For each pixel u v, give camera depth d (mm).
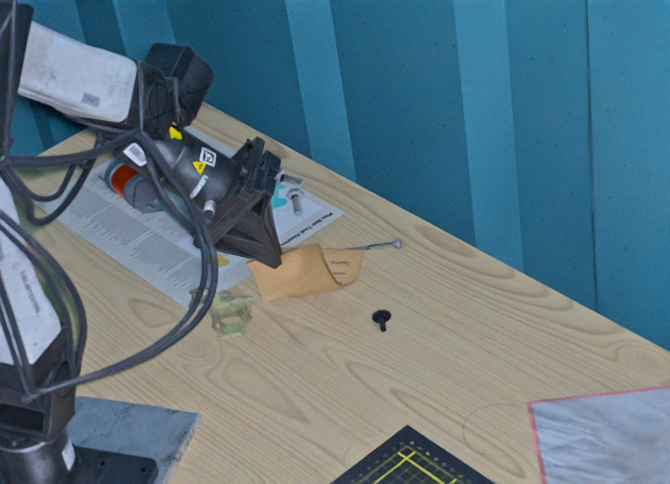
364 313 1491
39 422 1293
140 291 1565
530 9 1469
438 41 1545
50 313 1262
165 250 1614
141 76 1324
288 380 1429
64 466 1317
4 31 1122
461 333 1450
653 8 1291
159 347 1260
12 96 1131
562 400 1358
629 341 1411
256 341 1479
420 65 1589
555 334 1432
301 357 1452
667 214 1410
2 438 1298
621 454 1299
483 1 1493
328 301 1513
